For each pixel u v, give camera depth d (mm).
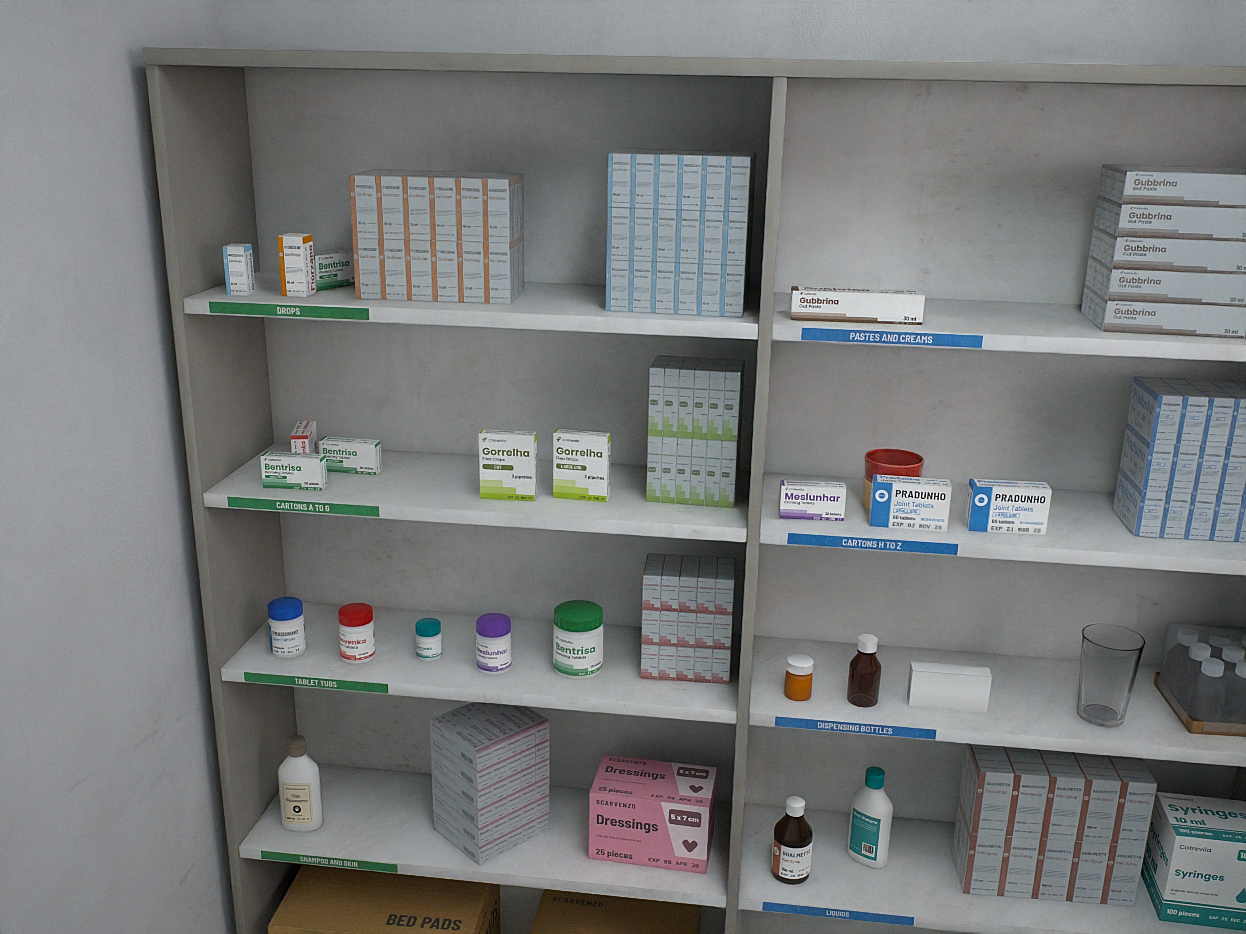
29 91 1390
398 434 1991
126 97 1596
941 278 1793
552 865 1948
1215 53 1667
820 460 1908
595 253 1850
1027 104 1700
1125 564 1623
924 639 1983
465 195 1641
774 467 1922
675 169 1574
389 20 1801
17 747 1442
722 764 2110
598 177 1813
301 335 1958
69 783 1557
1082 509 1783
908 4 1699
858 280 1810
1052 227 1748
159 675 1778
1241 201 1498
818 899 1879
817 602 1987
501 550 2034
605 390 1919
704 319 1607
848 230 1788
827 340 1579
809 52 1737
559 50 1782
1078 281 1768
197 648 1895
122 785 1691
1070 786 1818
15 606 1421
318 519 2062
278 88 1834
